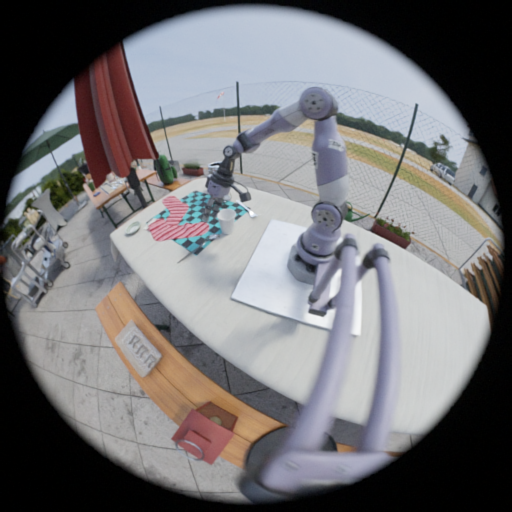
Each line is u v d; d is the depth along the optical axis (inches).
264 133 11.26
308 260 15.60
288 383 11.08
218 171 15.21
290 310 15.61
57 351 26.86
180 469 13.37
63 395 16.22
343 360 2.70
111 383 27.14
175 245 22.94
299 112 8.18
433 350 9.85
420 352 10.38
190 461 15.95
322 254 14.88
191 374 20.17
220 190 15.95
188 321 15.25
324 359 2.91
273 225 24.51
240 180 107.58
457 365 6.67
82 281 51.54
